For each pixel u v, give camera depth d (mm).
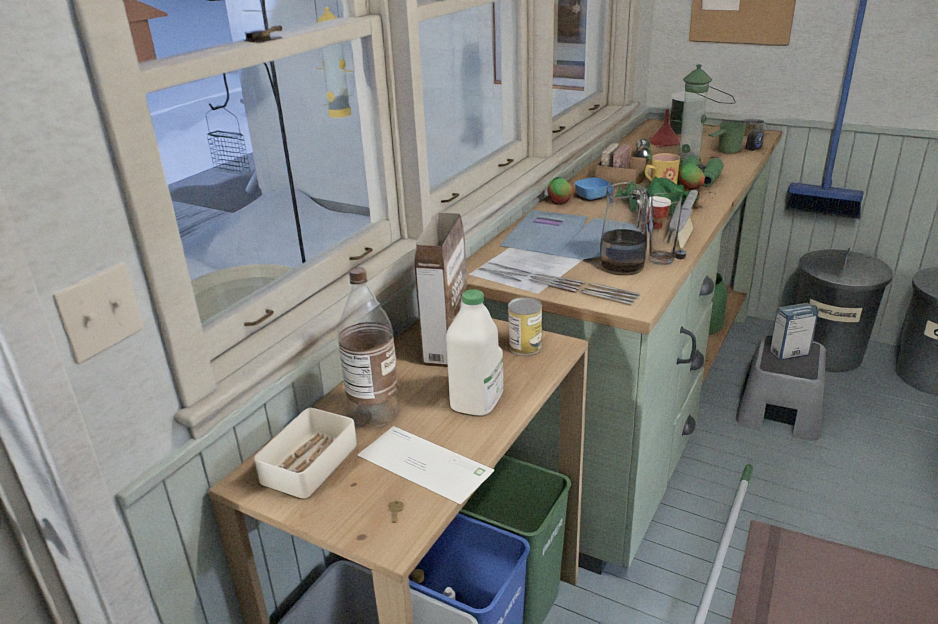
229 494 1332
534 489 1997
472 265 1990
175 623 1361
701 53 3032
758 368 2652
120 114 1045
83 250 1057
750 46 2932
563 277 1907
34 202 981
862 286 2782
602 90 2941
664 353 1904
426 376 1640
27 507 1167
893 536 2235
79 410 1088
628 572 2154
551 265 1971
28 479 1124
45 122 972
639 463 1915
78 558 1166
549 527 1840
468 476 1348
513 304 1693
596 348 1808
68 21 971
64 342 1060
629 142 2921
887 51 2717
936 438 2619
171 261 1175
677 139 2877
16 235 954
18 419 1043
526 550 1716
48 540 1196
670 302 1832
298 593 1684
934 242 2908
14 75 926
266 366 1384
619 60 2905
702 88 2483
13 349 981
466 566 1881
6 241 944
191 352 1250
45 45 951
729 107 3070
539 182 2375
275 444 1377
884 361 3056
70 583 1234
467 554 1860
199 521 1361
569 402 1833
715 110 3102
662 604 2052
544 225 2207
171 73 1197
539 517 2030
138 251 1137
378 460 1396
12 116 934
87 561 1172
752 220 3141
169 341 1206
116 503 1199
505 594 1654
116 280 1107
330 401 1571
